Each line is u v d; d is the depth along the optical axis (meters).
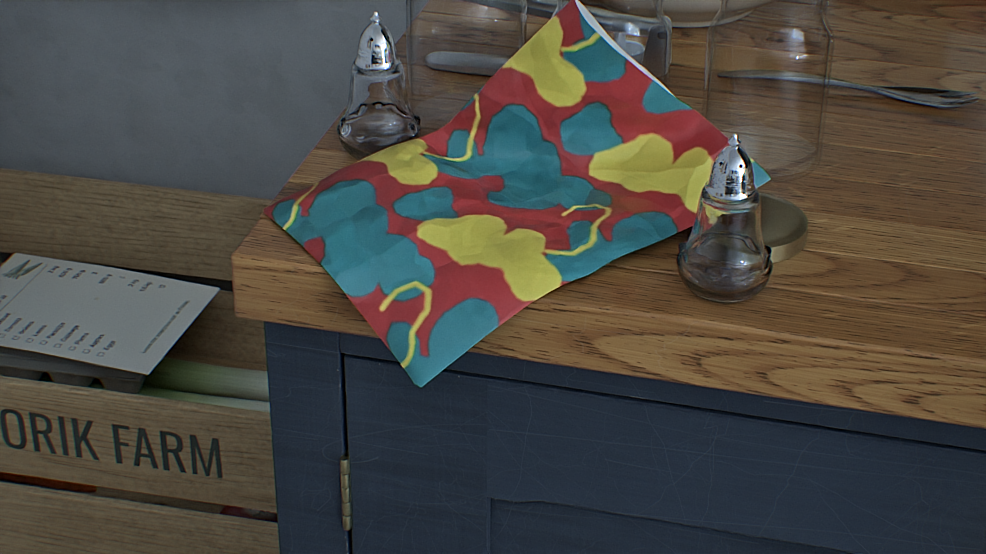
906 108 1.118
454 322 0.912
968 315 0.907
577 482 1.018
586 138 1.008
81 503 1.411
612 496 1.017
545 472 1.020
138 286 1.633
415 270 0.930
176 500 1.525
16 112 1.701
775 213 0.976
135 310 1.598
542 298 0.916
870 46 1.202
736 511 1.001
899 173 1.041
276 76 1.611
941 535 0.974
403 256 0.937
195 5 1.596
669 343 0.909
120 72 1.650
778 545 1.016
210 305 1.689
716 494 0.998
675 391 0.971
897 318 0.903
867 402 0.897
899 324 0.898
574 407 0.993
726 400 0.966
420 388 1.013
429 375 0.906
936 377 0.880
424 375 0.906
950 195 1.019
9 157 1.729
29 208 1.678
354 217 0.960
